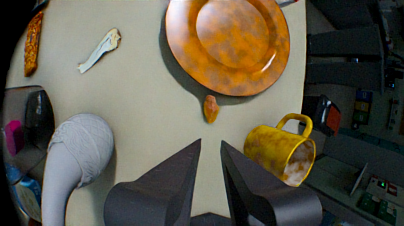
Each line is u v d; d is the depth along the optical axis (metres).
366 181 1.266
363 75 0.759
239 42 0.181
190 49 0.141
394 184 1.062
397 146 1.343
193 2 0.120
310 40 1.048
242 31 0.178
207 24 0.149
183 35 0.130
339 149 1.920
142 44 0.118
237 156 0.078
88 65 0.082
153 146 0.160
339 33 0.783
